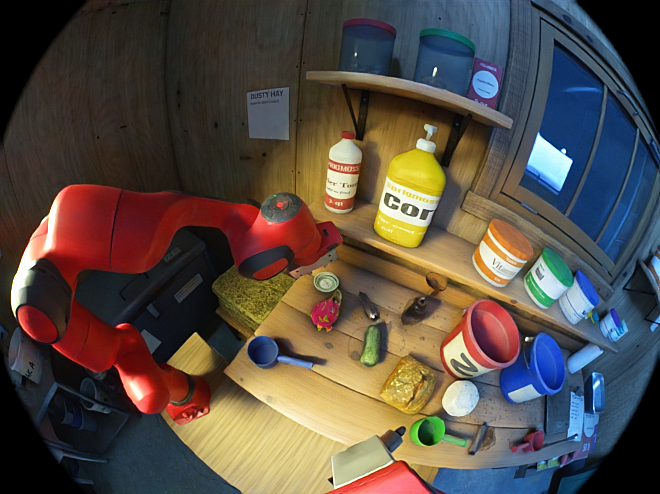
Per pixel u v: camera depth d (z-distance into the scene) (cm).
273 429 45.6
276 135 66.7
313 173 70.3
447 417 39.2
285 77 51.0
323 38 38.3
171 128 92.2
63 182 33.4
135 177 84.3
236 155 81.6
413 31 28.2
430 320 66.9
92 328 14.9
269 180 81.7
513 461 18.3
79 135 33.3
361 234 52.3
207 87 63.6
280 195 32.6
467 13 17.0
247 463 34.2
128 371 21.2
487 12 13.4
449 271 45.1
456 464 26.0
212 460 31.3
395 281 79.6
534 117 25.5
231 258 145.9
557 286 30.1
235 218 36.0
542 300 34.9
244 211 36.8
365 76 28.7
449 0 16.3
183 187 124.3
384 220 48.4
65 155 28.9
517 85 22.8
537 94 21.0
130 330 29.0
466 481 49.0
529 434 22.9
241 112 66.2
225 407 47.9
